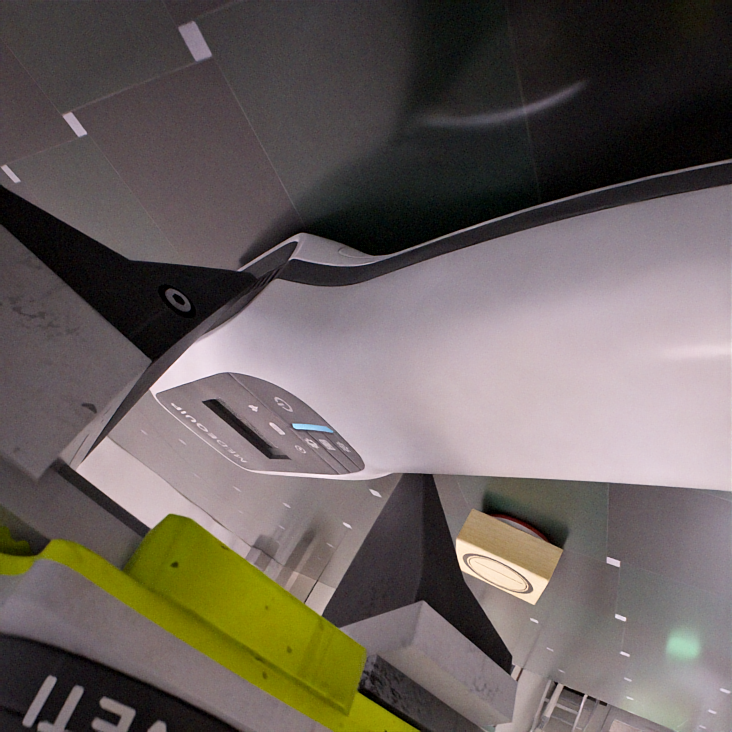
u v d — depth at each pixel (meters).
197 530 0.060
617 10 0.063
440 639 0.110
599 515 0.222
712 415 0.064
